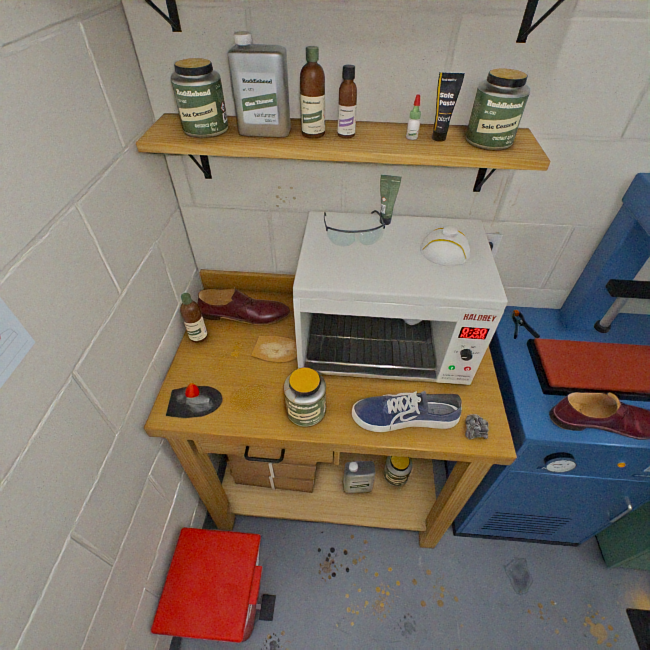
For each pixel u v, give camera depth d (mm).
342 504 1635
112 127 865
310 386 970
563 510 1406
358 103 973
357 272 960
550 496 1332
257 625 1492
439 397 1050
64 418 774
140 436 1075
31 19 638
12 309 638
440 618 1512
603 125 965
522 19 832
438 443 1020
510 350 1244
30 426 690
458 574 1610
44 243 696
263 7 855
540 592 1571
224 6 860
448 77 841
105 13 818
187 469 1282
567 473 1205
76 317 790
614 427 1042
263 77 838
